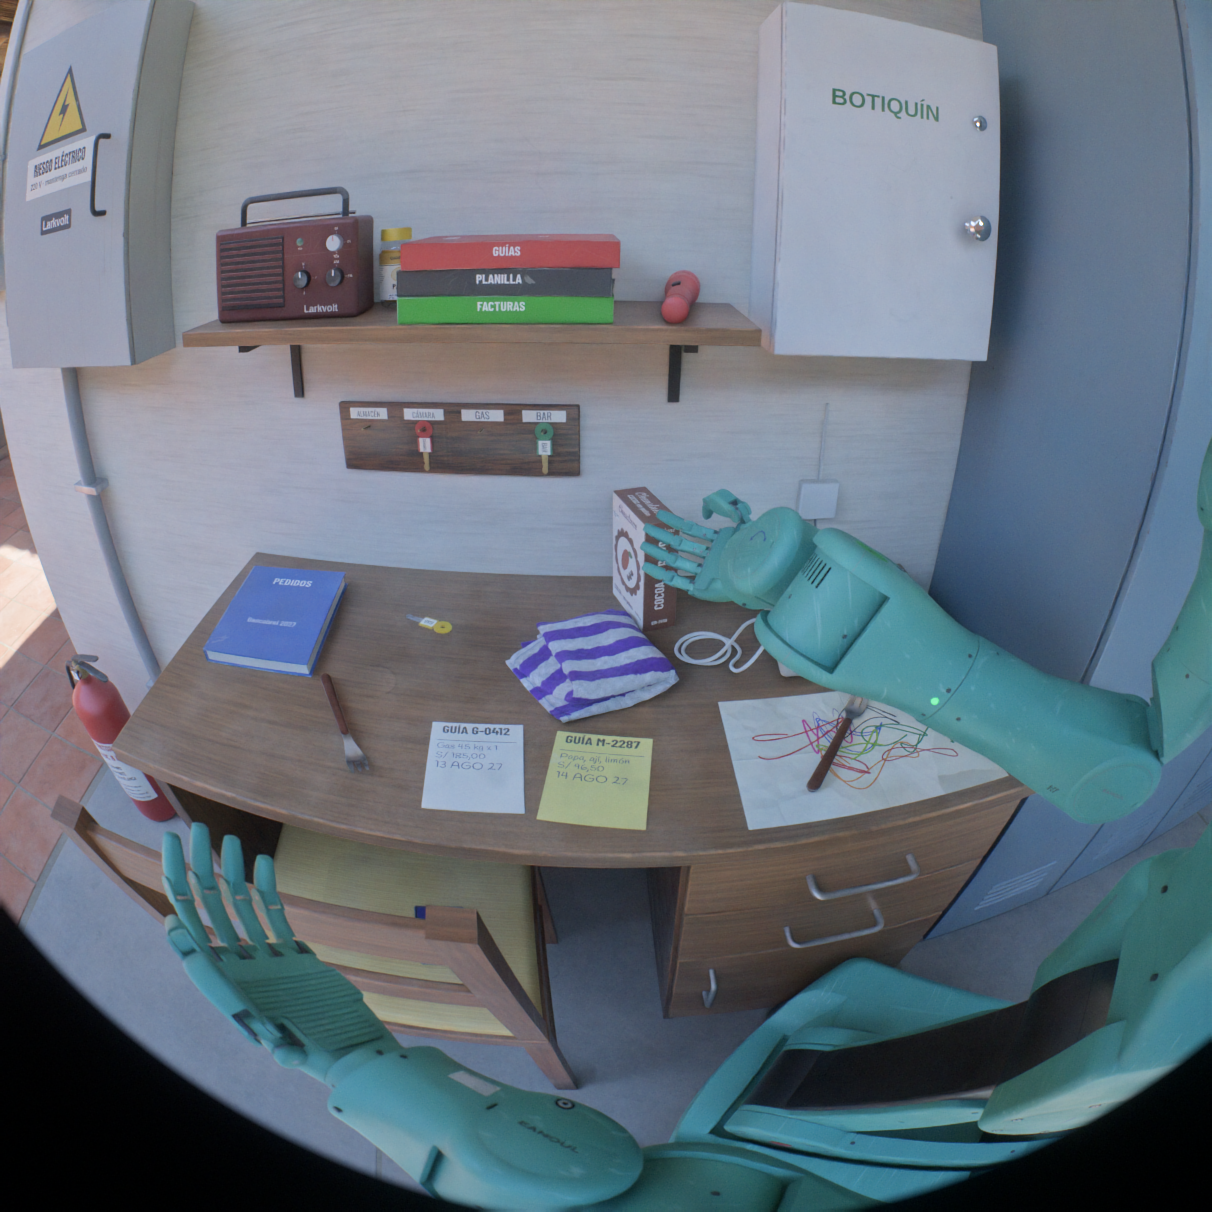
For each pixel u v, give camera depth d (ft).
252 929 0.588
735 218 2.934
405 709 2.179
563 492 3.206
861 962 1.969
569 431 3.079
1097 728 1.173
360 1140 0.892
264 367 2.888
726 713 2.329
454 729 2.112
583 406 3.101
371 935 0.957
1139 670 2.056
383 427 2.988
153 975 1.429
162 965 1.573
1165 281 1.746
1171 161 1.621
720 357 3.099
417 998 1.170
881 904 1.971
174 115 2.419
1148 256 1.827
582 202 2.853
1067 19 2.025
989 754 1.290
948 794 1.804
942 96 2.369
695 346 2.501
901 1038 1.107
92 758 3.130
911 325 2.620
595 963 2.847
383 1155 0.829
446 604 2.941
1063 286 2.389
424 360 2.970
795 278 2.526
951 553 3.342
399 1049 0.443
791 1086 1.160
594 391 3.087
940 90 2.361
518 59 2.642
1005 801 1.770
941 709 1.312
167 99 2.309
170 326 2.719
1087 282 2.219
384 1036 0.476
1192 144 1.503
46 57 1.770
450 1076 0.384
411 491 3.134
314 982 0.532
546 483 3.185
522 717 2.240
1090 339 2.219
